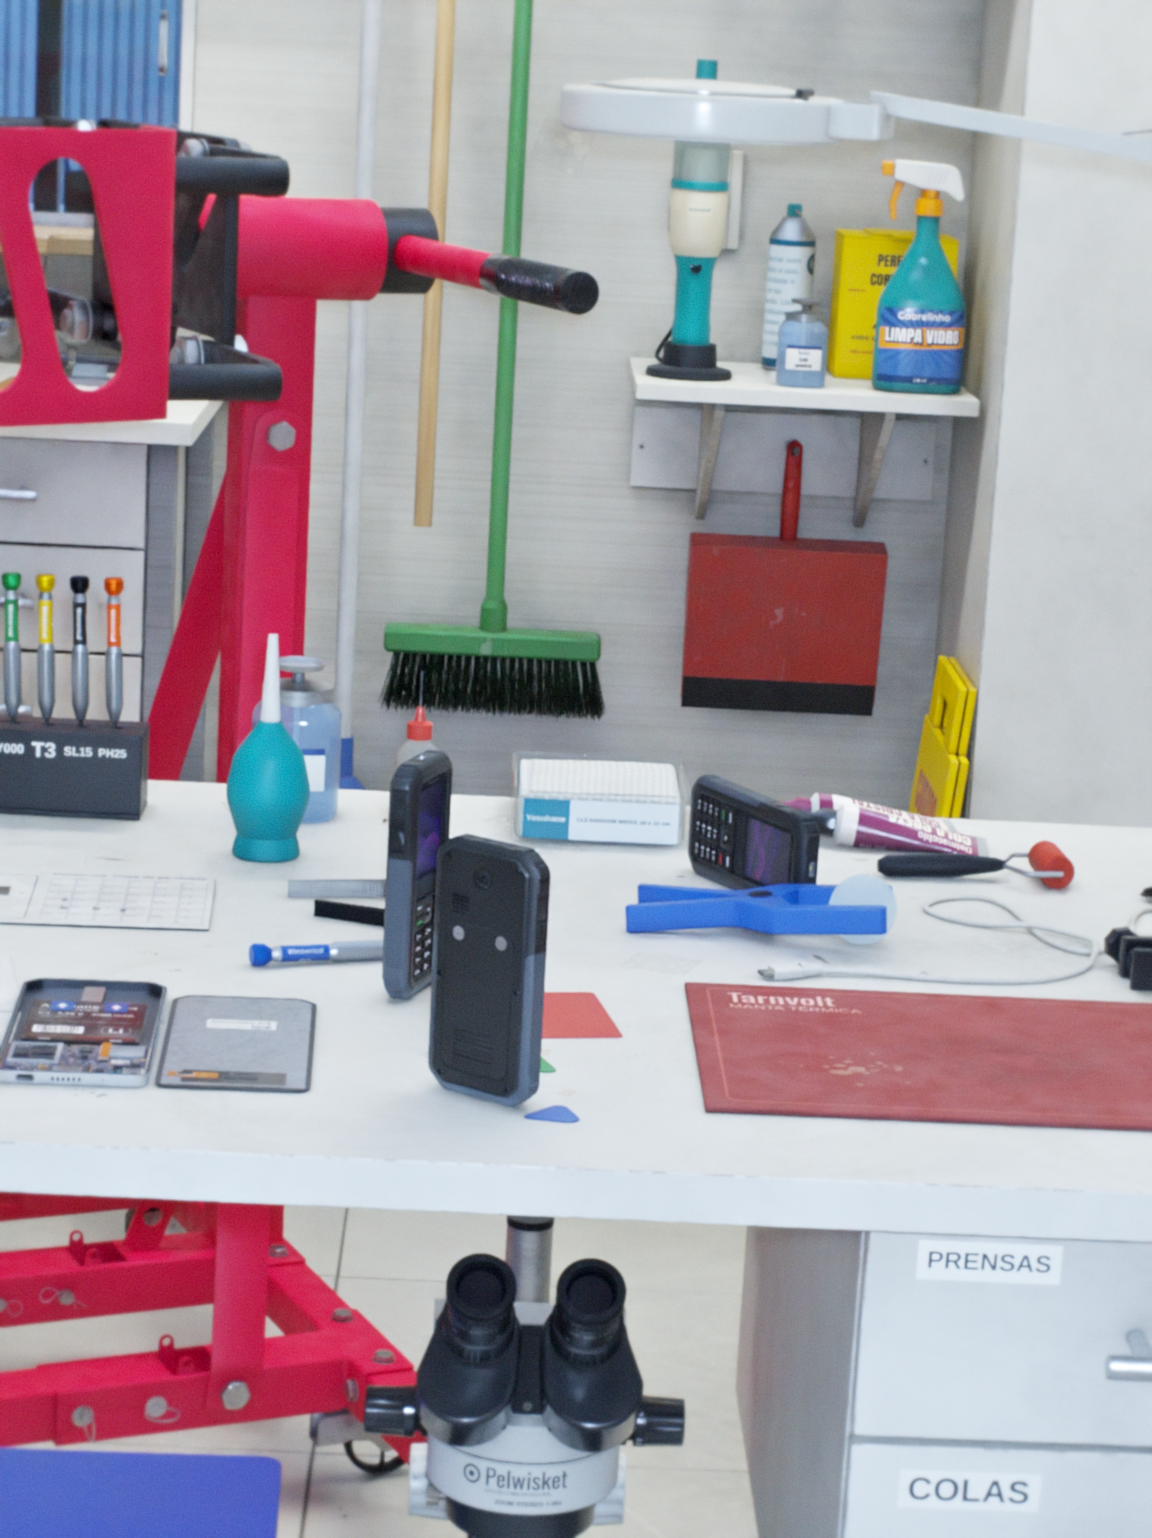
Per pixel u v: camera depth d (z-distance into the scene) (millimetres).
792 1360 1977
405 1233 3761
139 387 2710
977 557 4007
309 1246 3703
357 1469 3151
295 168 4202
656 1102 1699
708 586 4251
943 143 4207
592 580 4321
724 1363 3445
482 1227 3791
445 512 4299
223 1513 2278
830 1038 1808
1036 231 3834
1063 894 2148
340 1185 1598
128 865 2096
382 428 4275
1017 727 3960
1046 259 3841
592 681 4263
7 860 2092
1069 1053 1804
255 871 2098
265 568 3137
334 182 4206
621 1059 1765
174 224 3035
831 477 4285
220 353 2899
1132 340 3863
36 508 3776
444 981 1686
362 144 4133
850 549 4246
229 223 2914
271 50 4170
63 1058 1704
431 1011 1697
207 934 1954
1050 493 3900
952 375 4012
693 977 1921
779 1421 2037
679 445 4273
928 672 4354
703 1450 3234
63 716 3829
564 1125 1657
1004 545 3913
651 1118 1675
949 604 4232
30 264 2624
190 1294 3299
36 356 2644
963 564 4123
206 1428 3221
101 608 3802
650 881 2125
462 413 4272
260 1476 2338
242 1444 3191
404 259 3124
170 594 3799
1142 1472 1681
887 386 4013
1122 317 3857
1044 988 1936
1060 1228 1608
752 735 4369
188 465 4229
